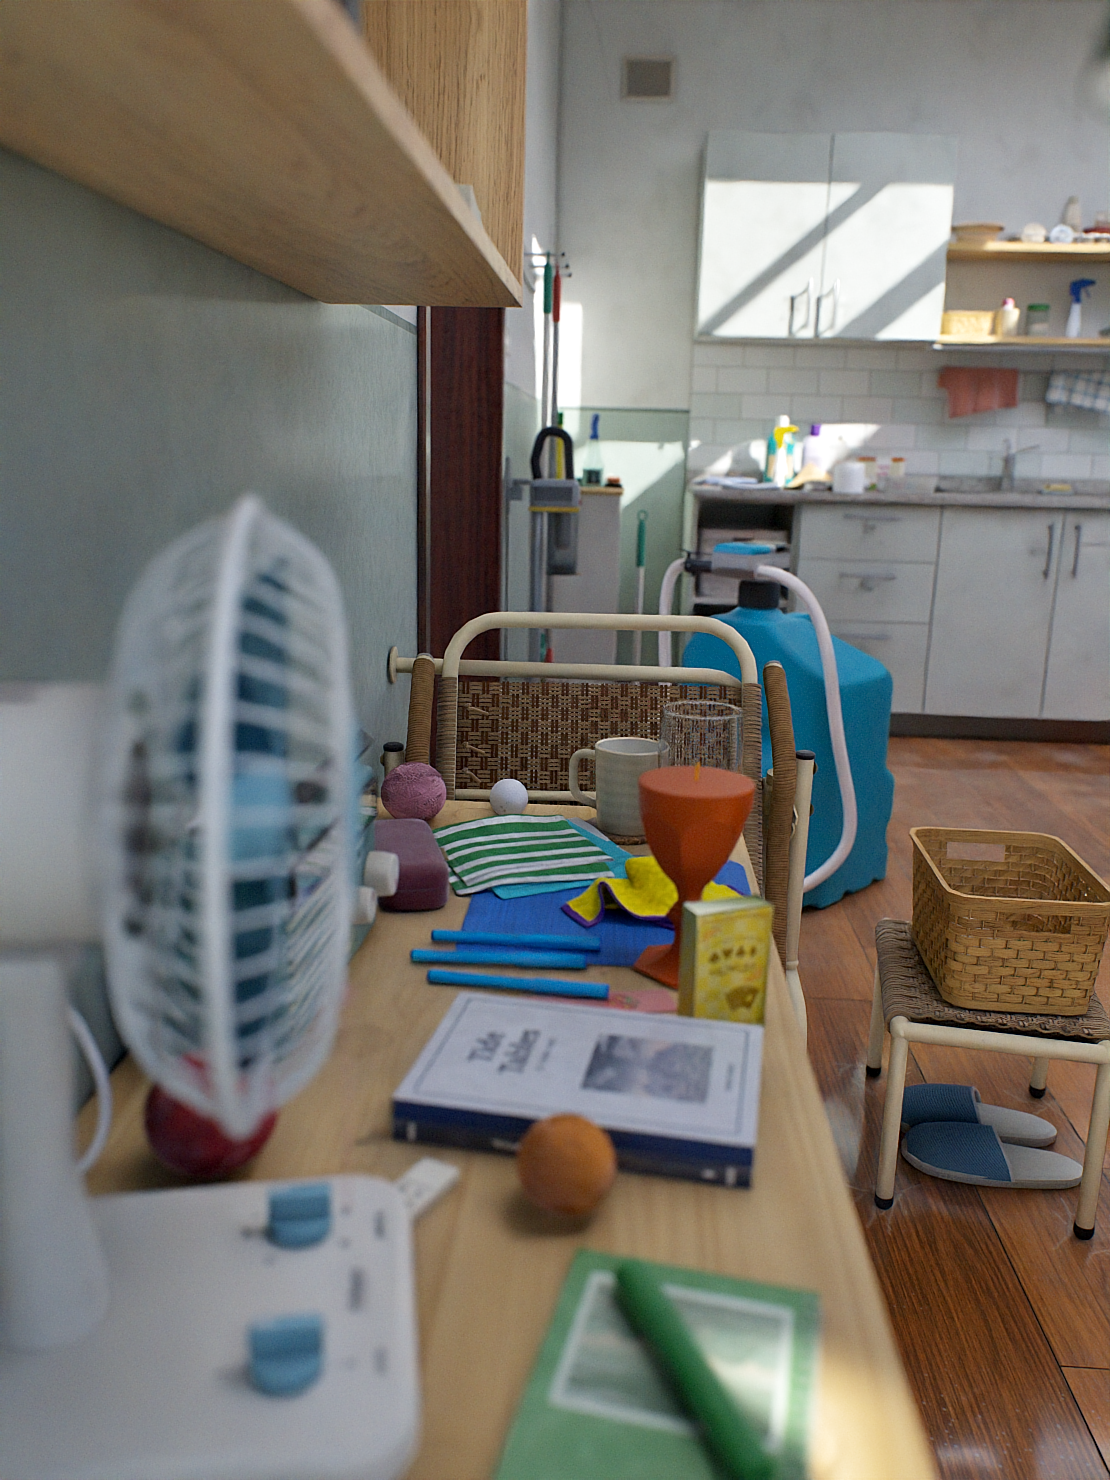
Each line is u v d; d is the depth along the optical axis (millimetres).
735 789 894
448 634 3018
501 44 1150
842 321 4393
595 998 891
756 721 1612
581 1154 619
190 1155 634
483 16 1146
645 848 1235
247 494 1016
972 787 3836
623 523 4909
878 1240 1597
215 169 637
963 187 4542
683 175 4592
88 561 720
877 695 2761
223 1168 643
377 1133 710
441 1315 562
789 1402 505
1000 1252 1580
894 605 4343
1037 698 4389
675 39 4486
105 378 734
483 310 2833
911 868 3056
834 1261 608
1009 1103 1948
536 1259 603
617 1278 560
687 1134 667
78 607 709
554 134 4417
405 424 1717
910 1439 498
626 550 4933
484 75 1157
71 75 479
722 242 4356
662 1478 466
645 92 4532
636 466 4853
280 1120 721
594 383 4789
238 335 977
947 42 4433
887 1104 1629
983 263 4599
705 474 4821
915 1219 1644
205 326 901
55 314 667
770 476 4692
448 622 3010
